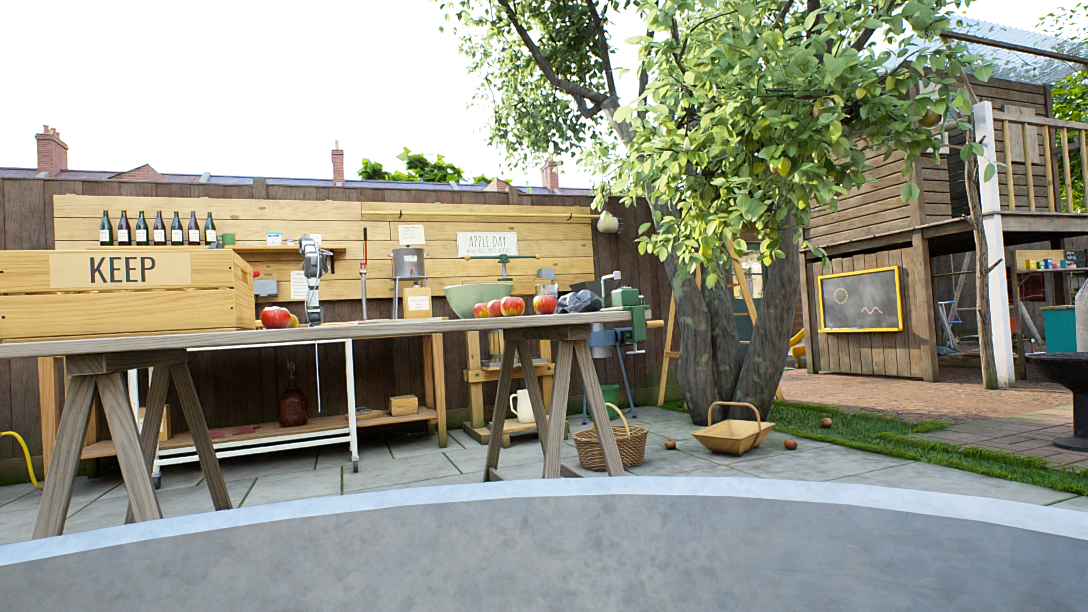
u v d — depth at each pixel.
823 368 6.299
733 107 2.138
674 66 2.613
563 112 4.732
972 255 10.265
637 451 2.787
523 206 4.479
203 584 0.239
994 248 4.583
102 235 3.359
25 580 0.219
